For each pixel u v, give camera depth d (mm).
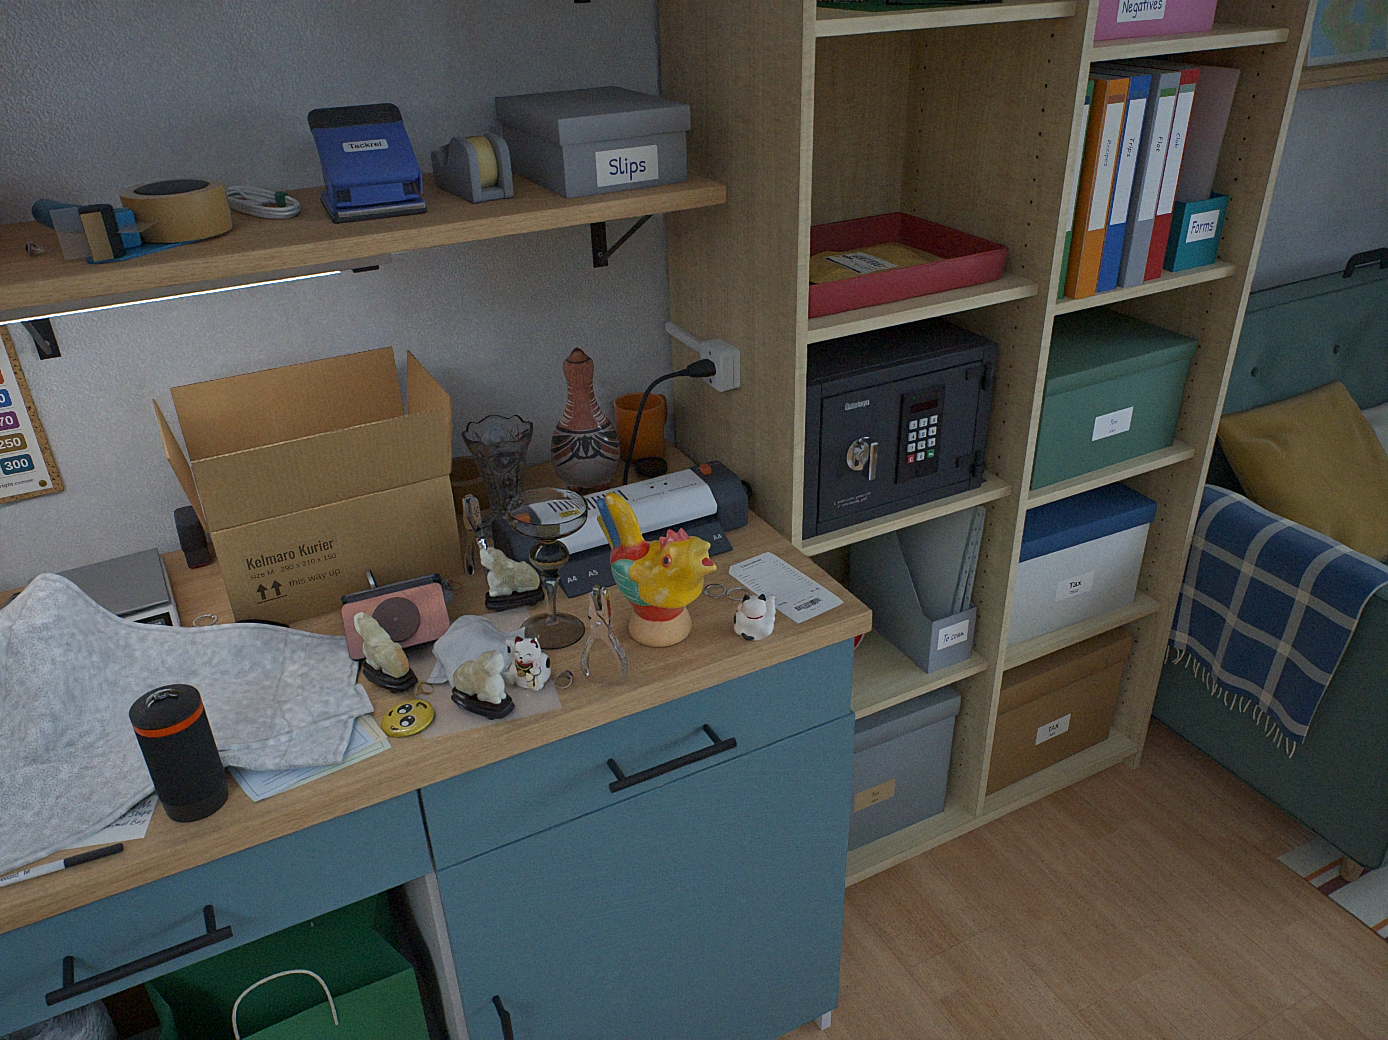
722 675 1271
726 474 1521
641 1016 1506
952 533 1877
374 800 1113
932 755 2022
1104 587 2053
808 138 1285
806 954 1631
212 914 1080
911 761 2001
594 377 1739
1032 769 2194
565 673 1233
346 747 1133
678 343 1735
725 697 1311
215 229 1180
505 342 1641
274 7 1314
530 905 1308
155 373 1429
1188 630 2139
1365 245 2552
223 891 1092
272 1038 1327
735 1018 1616
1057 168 1508
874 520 1668
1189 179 1766
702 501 1485
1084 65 1432
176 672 1248
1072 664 2094
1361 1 2149
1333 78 2090
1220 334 1846
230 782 1104
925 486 1690
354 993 1364
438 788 1164
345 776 1108
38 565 1464
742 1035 1644
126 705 1202
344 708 1180
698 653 1277
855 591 2059
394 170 1230
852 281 1474
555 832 1275
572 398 1538
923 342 1642
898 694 1858
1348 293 2271
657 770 1244
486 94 1473
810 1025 1794
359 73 1389
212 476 1207
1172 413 1921
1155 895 2011
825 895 1588
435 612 1291
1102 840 2132
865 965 1893
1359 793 1926
